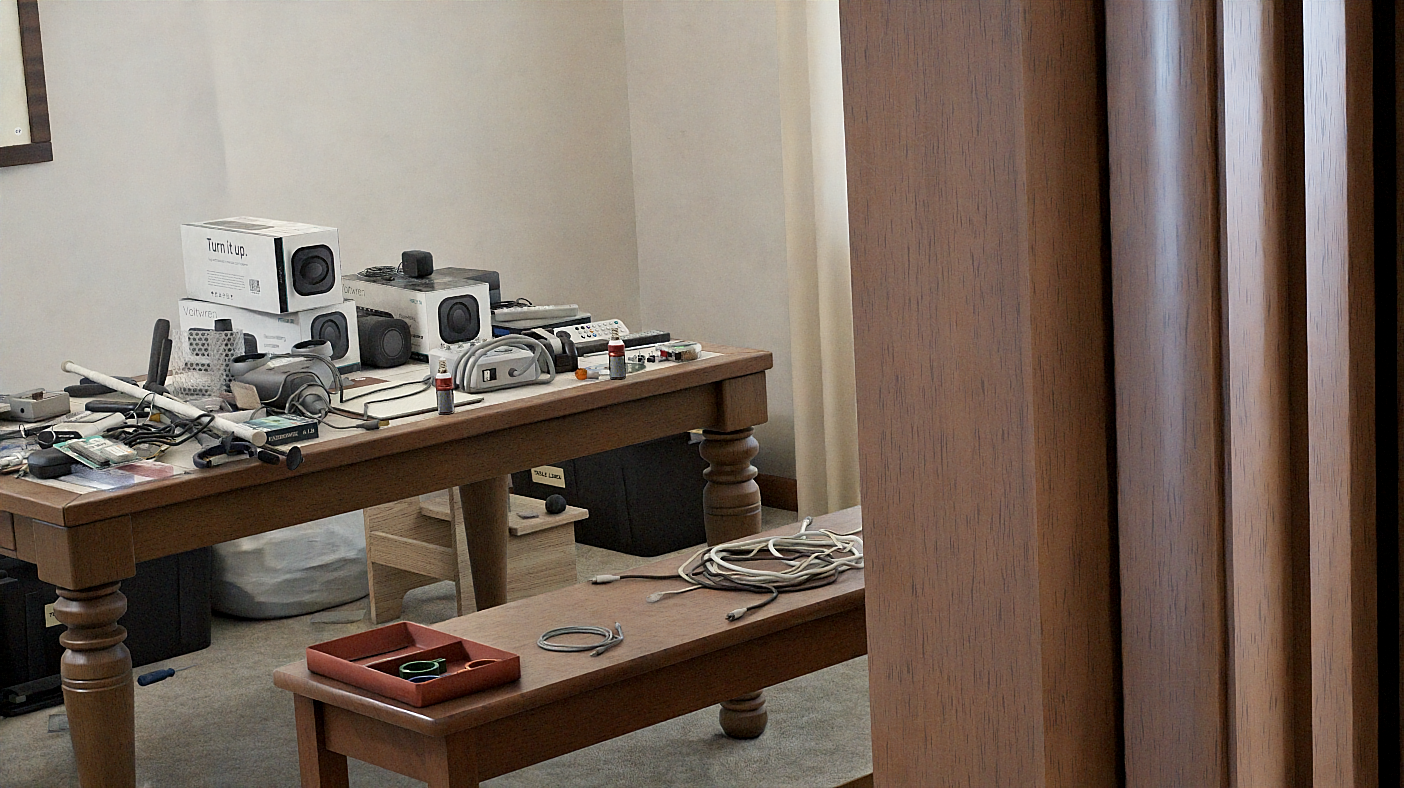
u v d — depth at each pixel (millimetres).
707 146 7220
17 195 6214
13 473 4489
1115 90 1311
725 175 7188
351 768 5309
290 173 6706
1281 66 1308
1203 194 1290
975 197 1338
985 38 1316
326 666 3299
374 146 6868
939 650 1409
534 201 7235
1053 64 1301
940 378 1376
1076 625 1355
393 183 6919
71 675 4324
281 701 5774
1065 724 1359
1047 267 1315
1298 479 1344
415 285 5357
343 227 6830
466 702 3175
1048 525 1337
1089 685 1365
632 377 5034
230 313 5250
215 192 6567
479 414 4767
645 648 3354
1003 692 1381
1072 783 1367
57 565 4289
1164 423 1324
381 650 3398
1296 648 1362
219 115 6553
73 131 6293
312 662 3323
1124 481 1347
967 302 1354
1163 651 1348
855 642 3610
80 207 6325
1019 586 1360
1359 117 1356
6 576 5619
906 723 1436
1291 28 1303
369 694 3227
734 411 5189
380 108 6868
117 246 6402
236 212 6613
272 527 4531
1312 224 1319
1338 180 1330
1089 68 1316
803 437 6928
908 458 1402
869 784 4050
